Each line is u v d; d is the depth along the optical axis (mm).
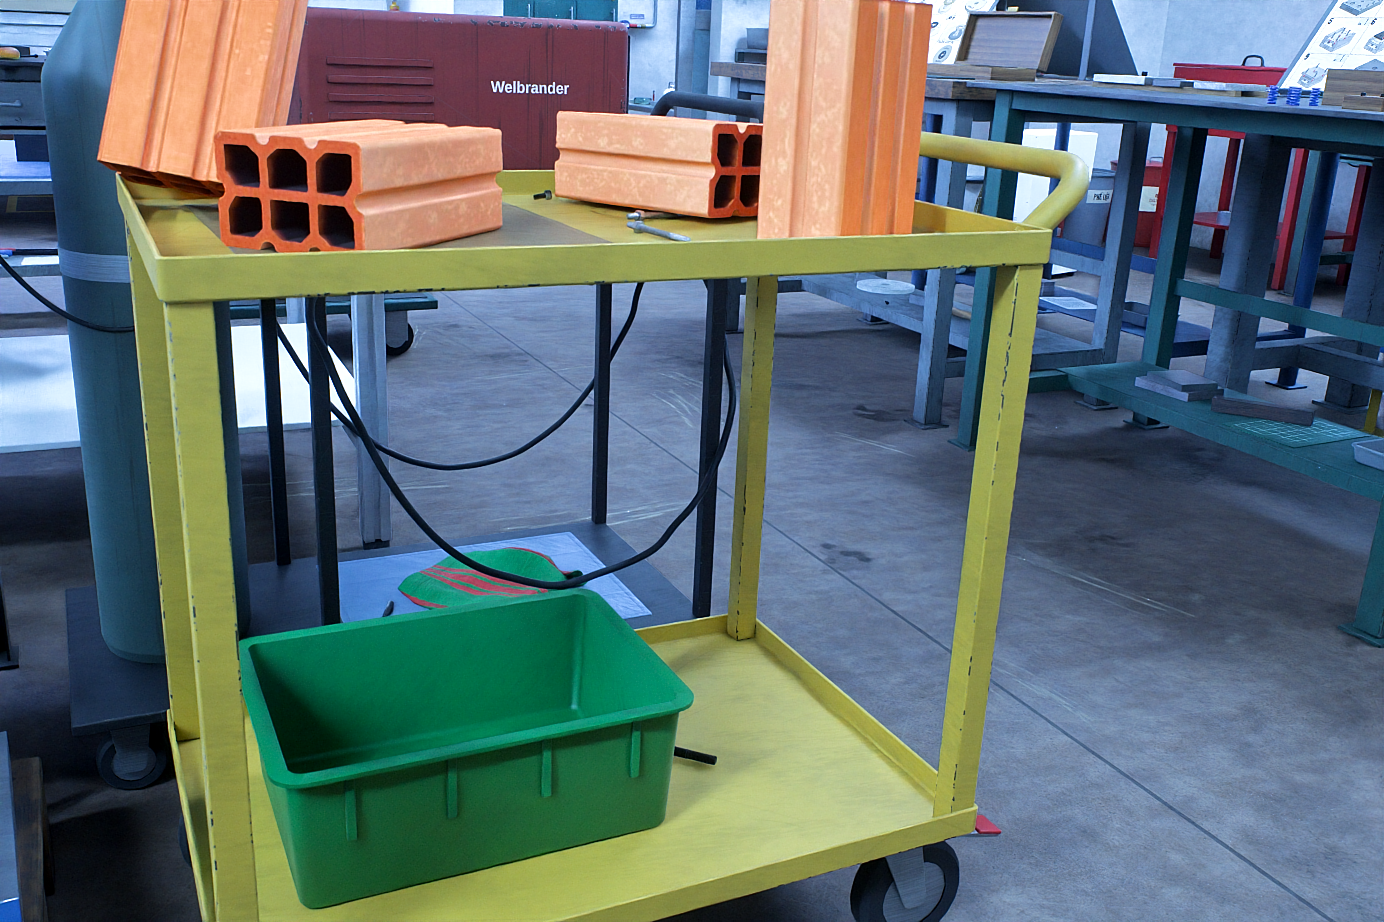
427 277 849
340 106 1450
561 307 4321
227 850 914
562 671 1416
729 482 2687
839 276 4180
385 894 1119
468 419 3040
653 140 1198
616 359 3663
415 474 2651
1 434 2044
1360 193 5317
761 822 1246
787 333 4086
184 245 964
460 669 1361
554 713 1419
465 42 1489
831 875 1432
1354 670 1974
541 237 1074
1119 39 3487
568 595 1396
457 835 1128
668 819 1244
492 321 4069
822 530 2445
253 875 929
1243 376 3227
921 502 2620
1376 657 2021
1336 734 1783
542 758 1136
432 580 1799
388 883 1114
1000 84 2686
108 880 1370
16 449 2000
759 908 1372
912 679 1884
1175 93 2576
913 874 1288
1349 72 2201
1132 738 1748
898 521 2509
